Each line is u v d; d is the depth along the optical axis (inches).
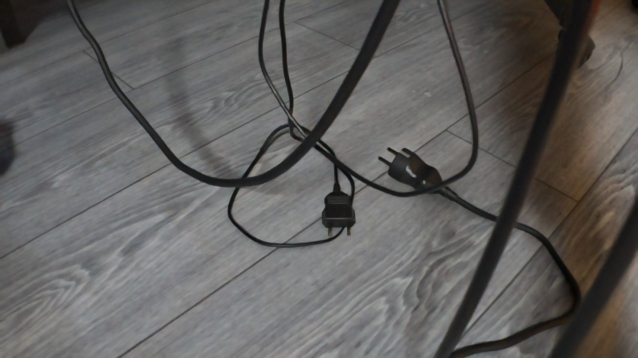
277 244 20.37
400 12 37.39
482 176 23.66
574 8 5.04
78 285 19.01
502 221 7.07
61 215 21.82
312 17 36.64
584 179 23.50
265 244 20.41
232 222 21.30
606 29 36.36
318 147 14.47
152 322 17.86
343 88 10.52
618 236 3.75
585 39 5.19
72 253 20.20
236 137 25.92
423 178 22.13
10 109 28.32
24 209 22.09
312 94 28.85
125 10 38.50
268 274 19.52
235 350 17.09
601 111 27.88
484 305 18.36
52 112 27.95
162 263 19.89
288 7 38.05
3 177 23.76
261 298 18.70
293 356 16.94
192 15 37.28
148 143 25.63
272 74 30.54
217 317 18.07
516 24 36.31
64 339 17.21
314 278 19.38
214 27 35.60
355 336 17.50
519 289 18.85
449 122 26.86
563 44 5.32
